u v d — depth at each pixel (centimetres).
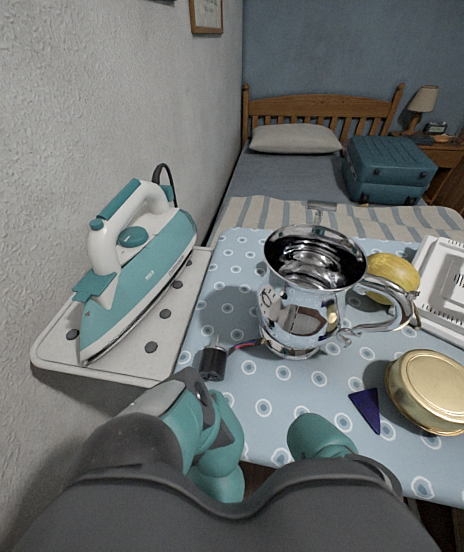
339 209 121.3
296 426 12.4
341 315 23.2
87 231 45.5
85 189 43.9
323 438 11.0
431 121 198.8
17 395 35.2
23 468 37.4
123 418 5.5
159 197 38.8
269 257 24.3
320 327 22.5
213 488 10.0
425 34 166.3
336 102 196.7
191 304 37.5
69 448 46.8
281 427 23.7
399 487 8.4
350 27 170.1
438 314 30.7
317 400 25.4
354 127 210.8
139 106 58.1
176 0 68.5
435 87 177.0
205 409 8.7
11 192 31.4
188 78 86.5
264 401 25.4
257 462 22.9
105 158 48.3
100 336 30.0
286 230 25.0
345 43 176.0
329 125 213.0
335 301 20.9
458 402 21.1
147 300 35.2
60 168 38.3
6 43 29.1
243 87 204.7
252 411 24.8
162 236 37.4
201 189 117.6
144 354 31.8
